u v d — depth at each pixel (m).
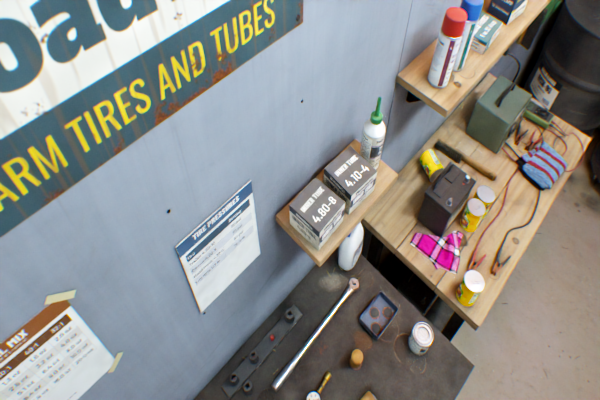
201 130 0.756
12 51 0.456
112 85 0.570
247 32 0.720
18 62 0.465
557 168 1.832
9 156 0.509
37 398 0.766
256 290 1.304
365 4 0.970
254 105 0.840
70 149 0.569
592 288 2.541
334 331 1.475
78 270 0.691
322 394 1.361
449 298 1.549
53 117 0.528
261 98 0.846
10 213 0.546
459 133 2.000
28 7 0.447
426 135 1.925
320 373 1.397
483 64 1.348
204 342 1.201
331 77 1.016
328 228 1.065
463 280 1.489
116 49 0.549
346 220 1.139
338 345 1.448
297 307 1.519
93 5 0.498
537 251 2.672
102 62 0.543
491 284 1.582
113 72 0.562
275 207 1.127
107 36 0.530
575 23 2.511
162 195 0.761
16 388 0.713
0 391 0.688
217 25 0.661
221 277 1.077
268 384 1.374
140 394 1.062
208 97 0.729
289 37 0.818
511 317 2.433
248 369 1.391
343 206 1.080
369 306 1.508
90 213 0.653
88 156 0.596
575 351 2.332
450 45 1.172
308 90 0.966
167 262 0.874
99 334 0.816
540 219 1.745
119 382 0.958
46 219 0.596
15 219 0.556
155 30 0.580
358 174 1.127
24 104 0.493
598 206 2.872
